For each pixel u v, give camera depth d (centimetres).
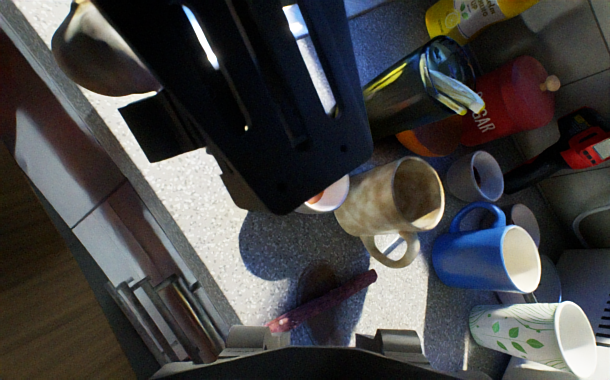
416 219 42.0
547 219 73.1
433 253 52.2
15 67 53.4
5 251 42.8
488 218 58.5
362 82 51.4
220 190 36.5
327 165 11.0
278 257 38.7
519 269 50.3
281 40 10.2
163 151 12.5
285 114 11.9
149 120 12.2
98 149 50.2
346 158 11.4
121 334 109.4
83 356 44.8
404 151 53.8
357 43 52.2
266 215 38.9
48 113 55.5
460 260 48.8
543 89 54.6
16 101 62.5
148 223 53.2
